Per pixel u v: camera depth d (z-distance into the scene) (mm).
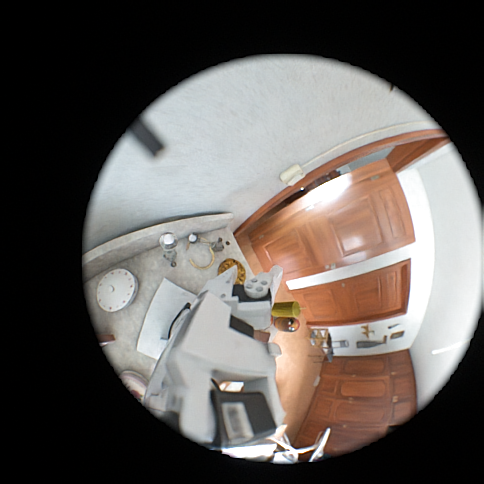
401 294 1047
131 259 88
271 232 1304
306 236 1123
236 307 67
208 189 161
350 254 972
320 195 934
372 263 1100
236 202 276
